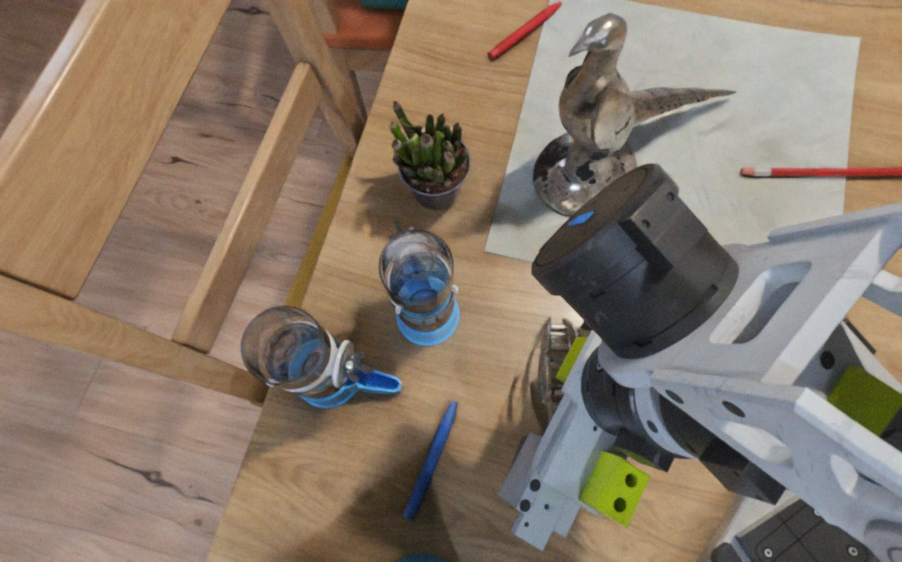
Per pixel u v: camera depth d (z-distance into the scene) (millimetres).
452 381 438
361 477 418
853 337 203
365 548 404
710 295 194
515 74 522
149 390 1189
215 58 1437
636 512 408
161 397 1185
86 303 1248
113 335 440
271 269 1266
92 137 387
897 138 495
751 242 468
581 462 304
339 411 432
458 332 450
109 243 1290
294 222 1300
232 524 410
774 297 195
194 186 1330
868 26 529
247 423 1166
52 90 356
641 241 182
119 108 402
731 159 491
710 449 213
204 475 1137
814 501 162
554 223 476
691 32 531
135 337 462
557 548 402
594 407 298
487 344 446
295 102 615
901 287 179
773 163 489
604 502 284
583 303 205
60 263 387
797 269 181
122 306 1245
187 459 1147
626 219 179
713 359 172
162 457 1149
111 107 395
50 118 357
